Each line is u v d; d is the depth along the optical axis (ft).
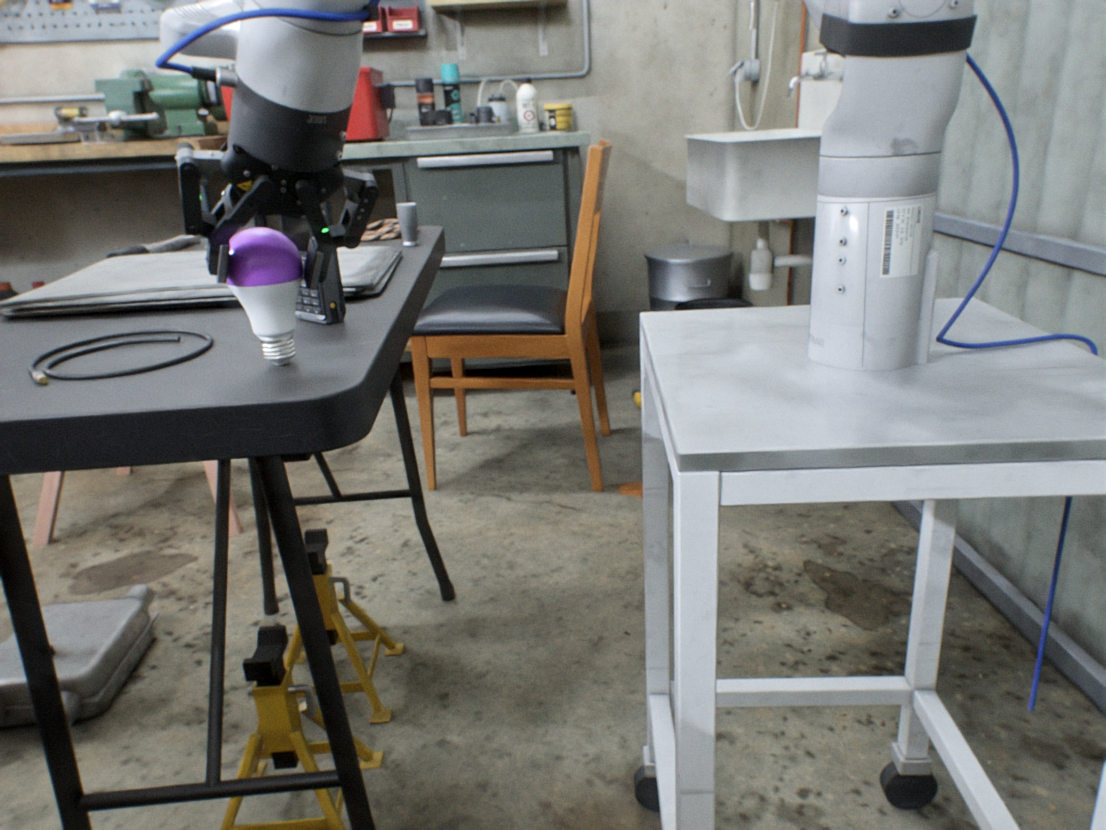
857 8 1.978
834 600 5.323
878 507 6.487
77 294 2.985
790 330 2.722
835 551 5.893
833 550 5.908
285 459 2.243
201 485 7.571
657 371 2.380
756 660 4.794
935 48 1.992
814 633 5.005
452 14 9.860
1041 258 4.581
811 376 2.262
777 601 5.344
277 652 3.600
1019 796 3.802
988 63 4.925
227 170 1.864
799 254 8.384
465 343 6.689
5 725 4.577
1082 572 4.443
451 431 8.536
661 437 3.144
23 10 9.549
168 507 7.166
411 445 5.028
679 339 2.690
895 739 4.163
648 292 10.528
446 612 5.419
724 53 10.197
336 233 2.112
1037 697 4.402
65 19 9.603
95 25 9.640
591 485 7.132
